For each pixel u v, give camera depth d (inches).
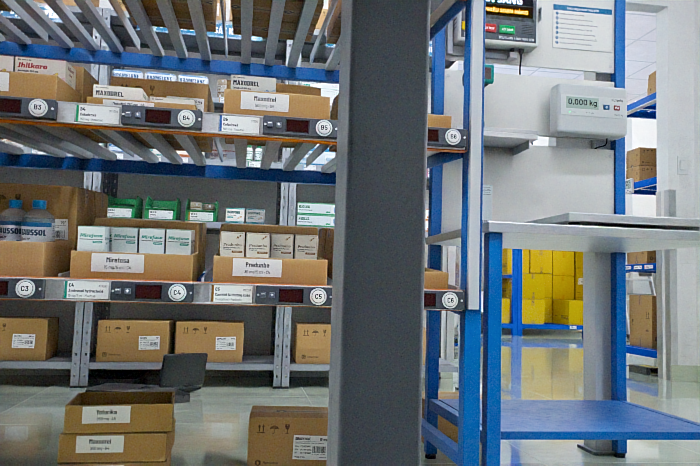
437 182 83.32
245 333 149.07
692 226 66.89
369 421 12.20
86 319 126.83
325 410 78.18
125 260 58.11
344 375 12.21
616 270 86.25
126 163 91.24
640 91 363.27
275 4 69.24
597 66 88.50
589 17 88.77
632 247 77.29
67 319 143.36
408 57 12.87
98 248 58.03
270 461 72.54
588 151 87.34
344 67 13.39
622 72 88.57
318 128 59.47
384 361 12.33
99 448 64.29
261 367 131.47
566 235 64.37
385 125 12.69
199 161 86.65
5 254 56.61
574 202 86.47
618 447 84.37
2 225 62.41
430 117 63.65
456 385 144.03
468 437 60.90
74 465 63.72
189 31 134.10
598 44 88.67
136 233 60.78
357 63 12.70
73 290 56.04
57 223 66.06
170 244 61.26
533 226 63.52
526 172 85.74
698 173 168.49
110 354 128.17
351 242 12.41
